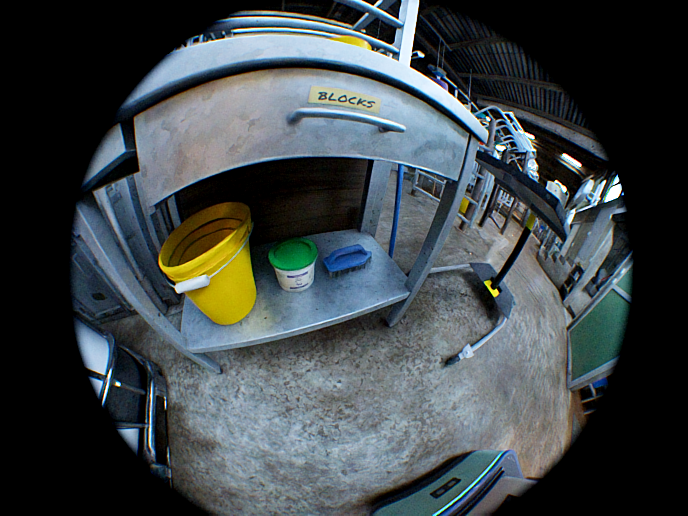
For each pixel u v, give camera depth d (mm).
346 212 748
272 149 130
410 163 209
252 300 397
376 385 514
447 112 140
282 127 116
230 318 335
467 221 1454
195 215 293
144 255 279
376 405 454
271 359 528
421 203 2000
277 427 334
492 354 591
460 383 501
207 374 384
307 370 527
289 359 545
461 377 523
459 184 278
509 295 739
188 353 256
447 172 245
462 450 227
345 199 698
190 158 79
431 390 493
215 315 299
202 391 316
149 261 315
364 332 674
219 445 165
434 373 550
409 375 547
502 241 1851
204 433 170
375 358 595
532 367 442
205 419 226
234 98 59
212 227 353
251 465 156
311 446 303
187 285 183
